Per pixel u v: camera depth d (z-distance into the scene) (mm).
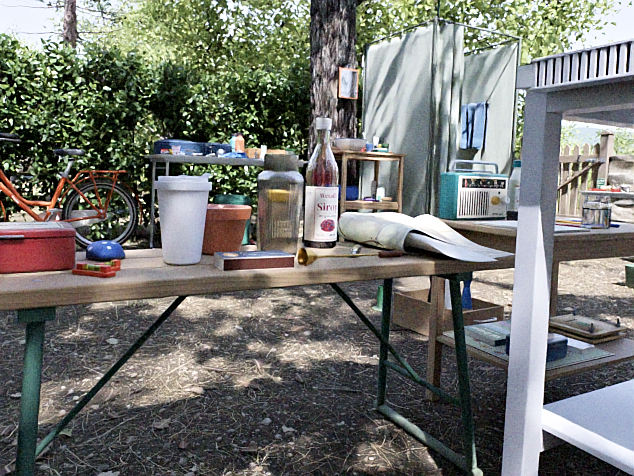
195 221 834
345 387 1474
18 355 1654
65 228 765
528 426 793
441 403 1393
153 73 4392
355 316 2238
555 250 1103
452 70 4018
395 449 1150
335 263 904
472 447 1036
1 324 1957
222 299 2468
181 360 1655
